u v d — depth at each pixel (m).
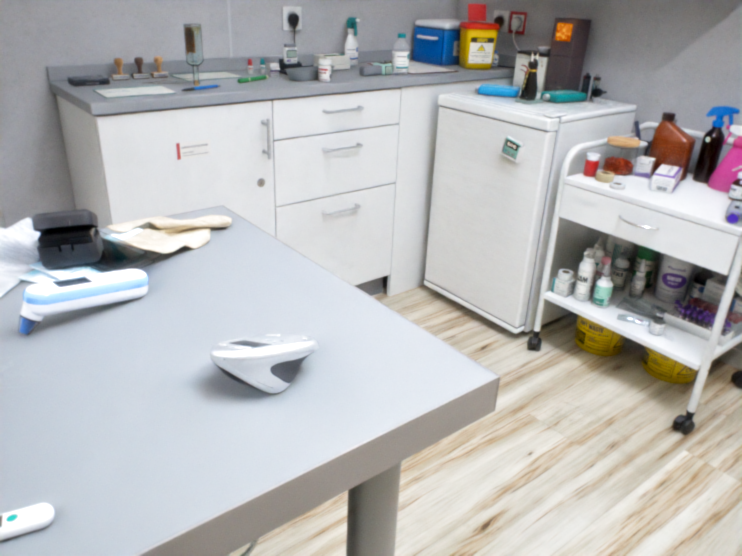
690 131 2.089
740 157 1.915
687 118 2.189
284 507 0.526
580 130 2.120
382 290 2.726
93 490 0.501
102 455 0.537
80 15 1.951
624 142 2.032
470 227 2.392
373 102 2.249
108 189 1.779
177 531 0.467
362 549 0.730
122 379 0.637
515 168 2.154
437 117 2.470
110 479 0.512
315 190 2.231
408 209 2.556
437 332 2.417
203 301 0.793
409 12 2.720
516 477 1.724
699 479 1.741
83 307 0.731
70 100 1.808
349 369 0.667
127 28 2.048
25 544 0.452
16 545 0.451
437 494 1.657
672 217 1.791
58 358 0.667
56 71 1.954
